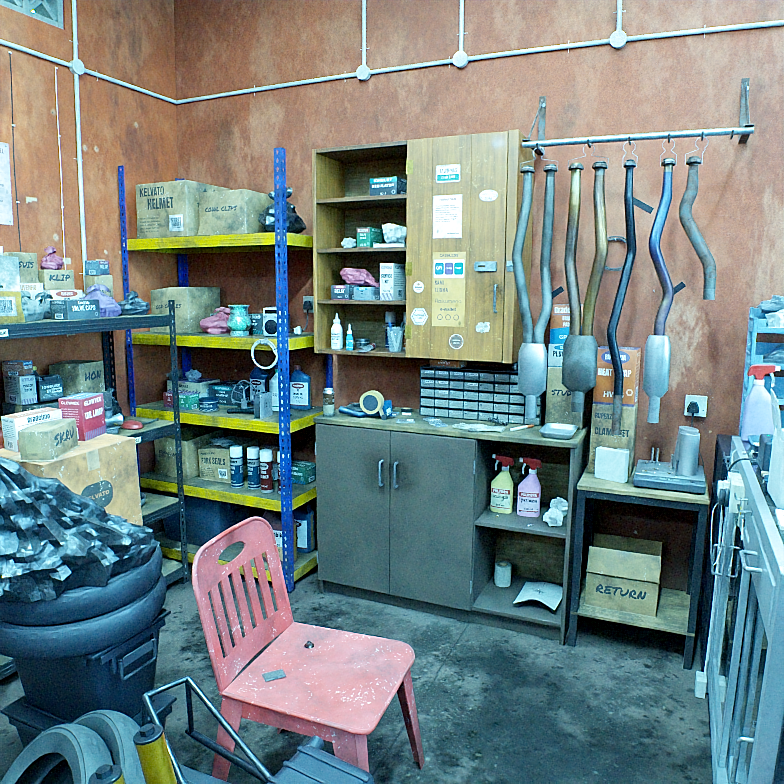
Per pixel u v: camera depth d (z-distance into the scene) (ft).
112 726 4.957
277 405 11.027
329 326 10.594
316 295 10.153
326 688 5.747
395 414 10.134
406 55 10.004
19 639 5.141
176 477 11.528
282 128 11.074
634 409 8.804
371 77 10.289
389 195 9.427
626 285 8.121
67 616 5.222
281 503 10.314
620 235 9.127
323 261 10.270
